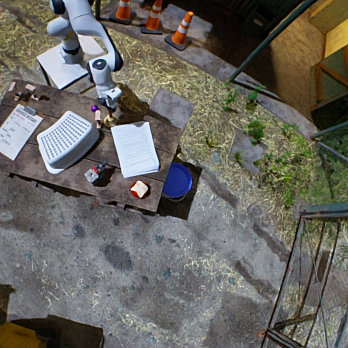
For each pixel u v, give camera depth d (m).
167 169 1.312
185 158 2.182
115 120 1.136
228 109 2.373
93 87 1.717
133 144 1.199
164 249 2.129
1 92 1.293
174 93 2.086
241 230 2.500
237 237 2.481
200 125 2.235
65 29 0.776
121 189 1.198
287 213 2.796
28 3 1.199
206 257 2.326
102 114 1.114
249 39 2.468
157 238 2.095
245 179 2.501
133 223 1.989
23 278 1.538
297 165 2.860
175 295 2.191
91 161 1.111
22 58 1.328
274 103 2.663
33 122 0.929
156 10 1.617
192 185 2.229
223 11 2.270
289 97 2.785
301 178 2.897
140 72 1.906
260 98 2.561
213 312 2.385
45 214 1.625
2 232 1.439
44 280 1.631
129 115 1.186
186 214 2.214
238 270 2.503
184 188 1.946
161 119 2.040
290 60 2.807
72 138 0.949
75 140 0.957
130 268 1.989
